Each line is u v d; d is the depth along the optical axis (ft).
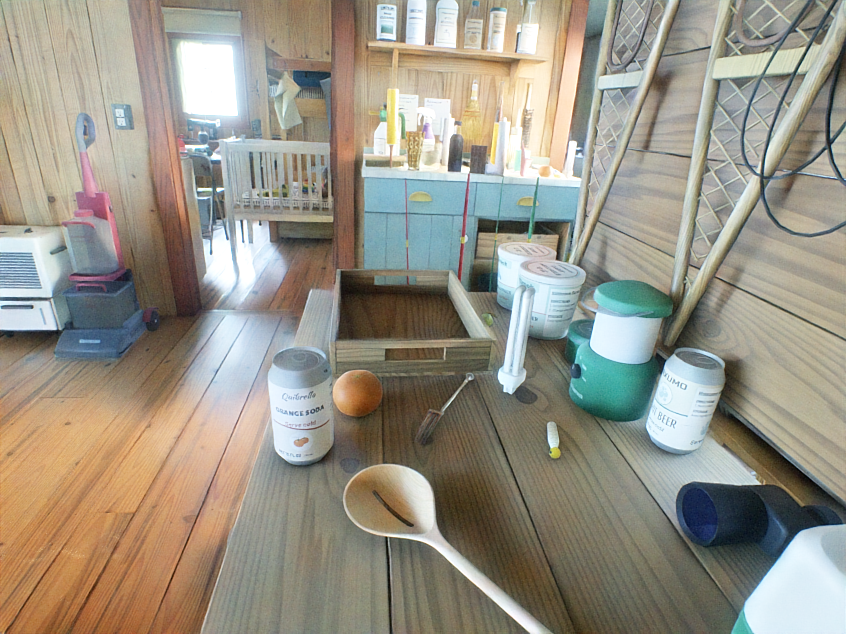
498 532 1.433
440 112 7.582
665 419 1.797
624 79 2.410
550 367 2.440
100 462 4.919
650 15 2.417
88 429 5.402
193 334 7.836
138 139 7.237
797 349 1.573
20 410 5.635
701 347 2.046
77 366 6.667
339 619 1.151
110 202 7.571
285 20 16.834
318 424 1.587
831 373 1.450
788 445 1.601
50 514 4.244
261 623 1.128
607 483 1.659
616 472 1.715
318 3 16.734
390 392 2.130
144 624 3.396
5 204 7.384
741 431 2.186
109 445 5.176
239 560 1.286
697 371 1.684
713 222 1.977
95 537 4.057
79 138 6.518
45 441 5.156
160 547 4.019
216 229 14.538
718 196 1.947
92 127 6.799
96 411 5.728
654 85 2.390
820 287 1.490
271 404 1.573
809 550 0.714
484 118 7.708
